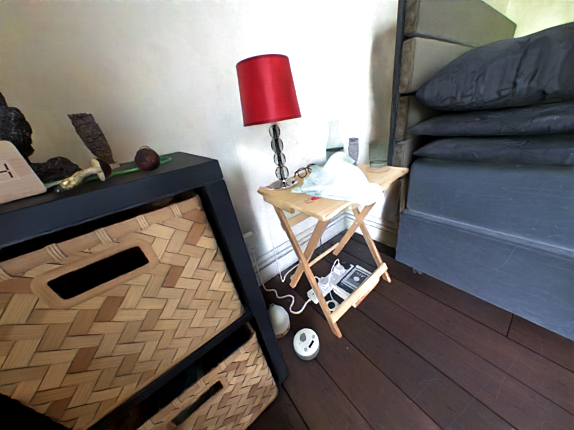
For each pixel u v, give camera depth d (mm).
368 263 1089
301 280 1050
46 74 456
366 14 831
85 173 269
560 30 393
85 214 241
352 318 820
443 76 507
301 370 680
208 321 408
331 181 613
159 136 620
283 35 775
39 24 433
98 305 281
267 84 518
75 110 499
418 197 772
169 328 358
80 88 494
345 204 525
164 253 318
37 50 440
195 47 614
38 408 271
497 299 692
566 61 378
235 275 457
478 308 780
